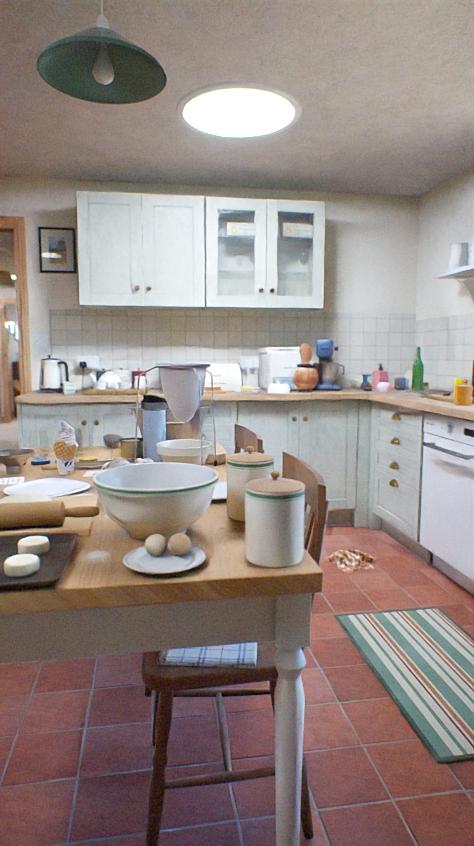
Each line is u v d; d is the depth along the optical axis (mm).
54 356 3823
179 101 2558
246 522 1066
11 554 1104
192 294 3611
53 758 1590
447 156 3280
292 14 1909
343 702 1850
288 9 1881
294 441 3564
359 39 2060
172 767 1559
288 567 1041
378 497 3544
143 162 3386
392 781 1507
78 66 1614
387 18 1931
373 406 3588
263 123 2795
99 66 1524
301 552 1059
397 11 1891
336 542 3417
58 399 3263
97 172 3573
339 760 1584
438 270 3866
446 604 2574
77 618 997
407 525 3137
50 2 1844
